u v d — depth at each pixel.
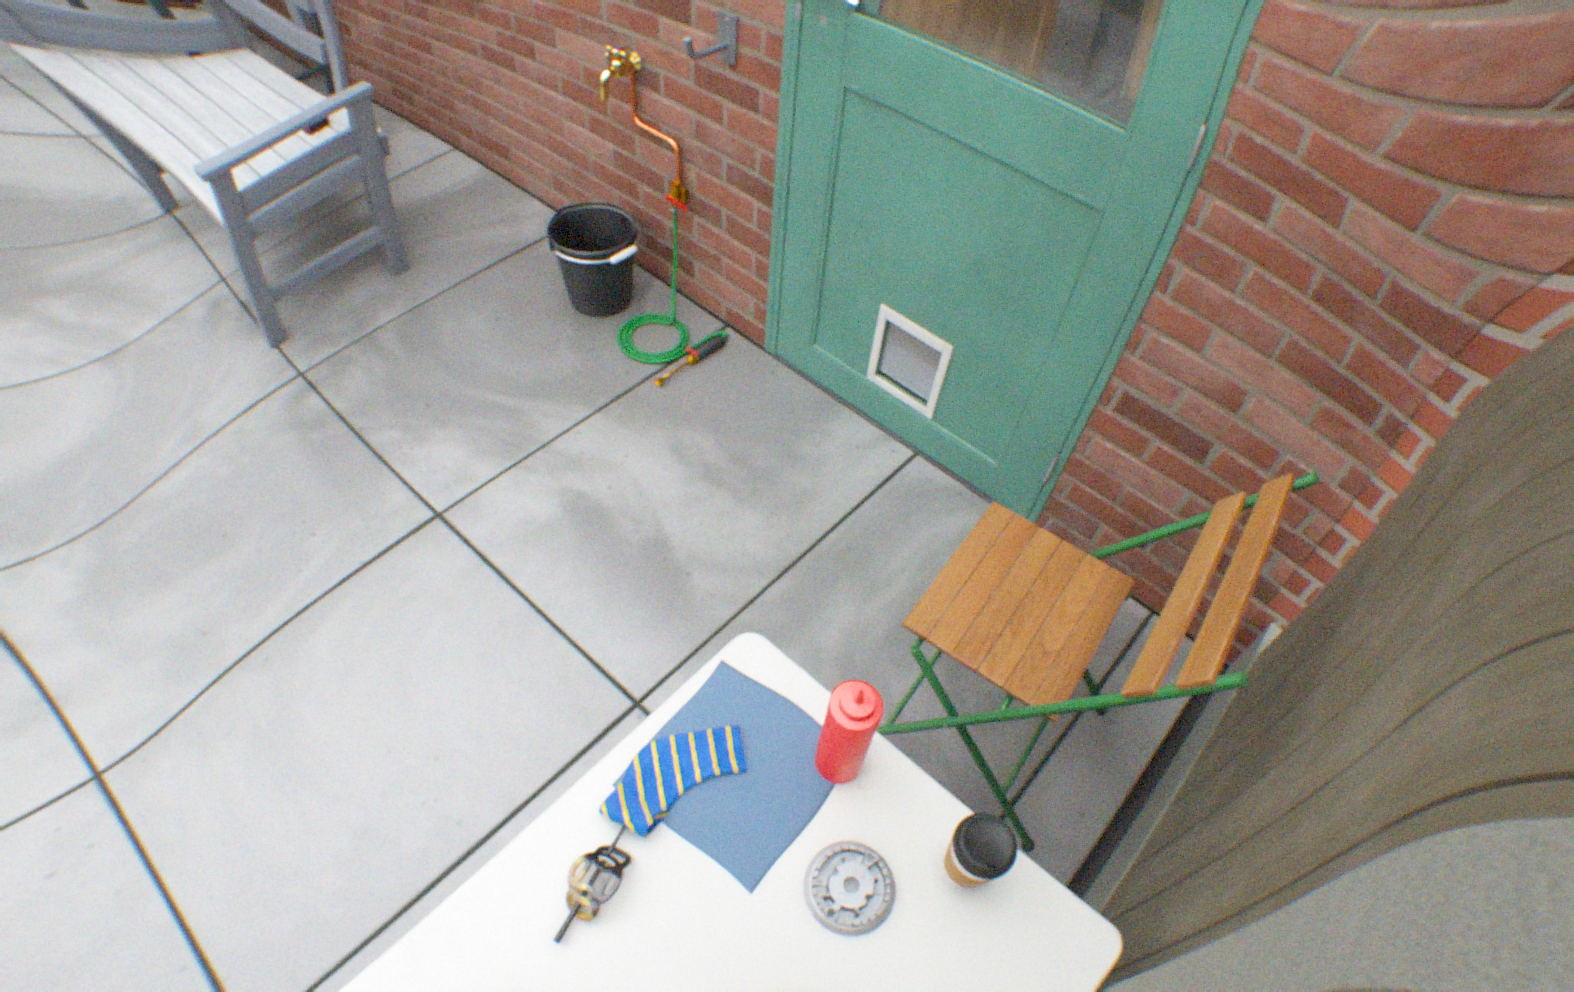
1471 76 0.966
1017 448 1.989
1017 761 1.747
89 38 2.456
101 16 2.451
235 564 1.887
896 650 1.882
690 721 0.992
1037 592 1.461
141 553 1.874
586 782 0.942
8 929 1.396
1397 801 0.566
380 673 1.762
